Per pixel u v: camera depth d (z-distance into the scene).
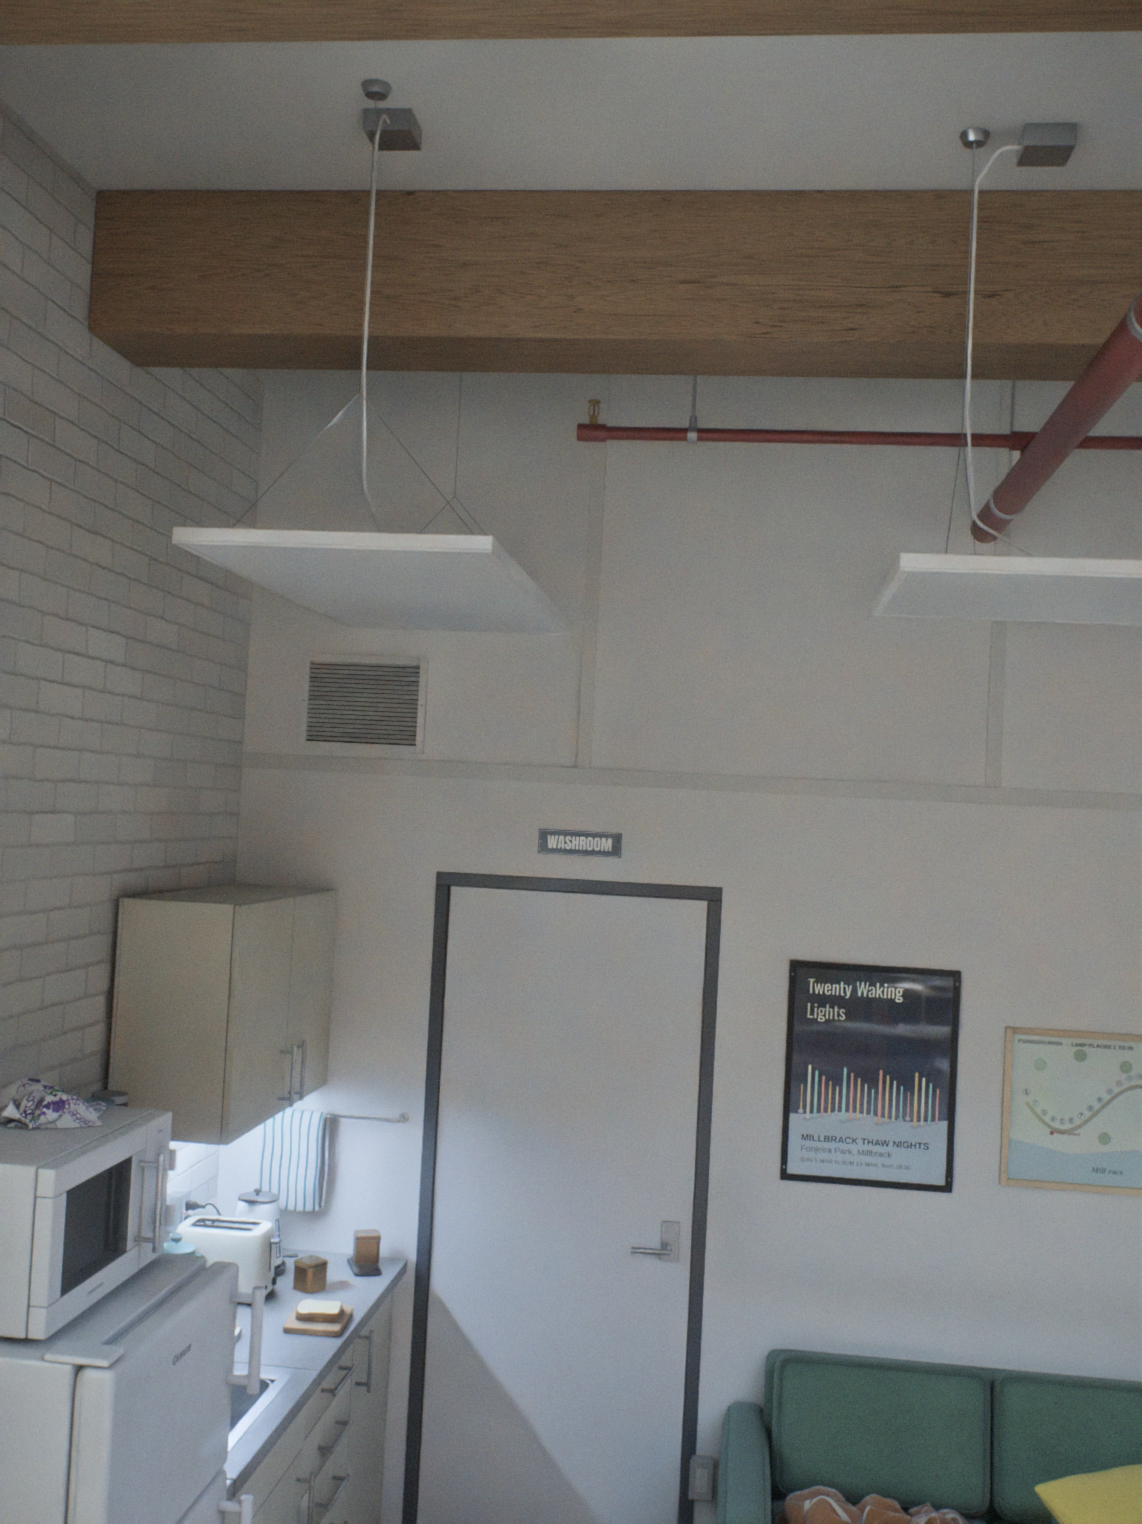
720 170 3.227
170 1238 4.265
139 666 3.869
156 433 3.908
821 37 2.660
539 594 3.318
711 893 4.488
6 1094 2.634
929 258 3.260
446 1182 4.562
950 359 3.366
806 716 4.480
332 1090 4.605
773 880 4.472
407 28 2.054
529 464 4.611
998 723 4.404
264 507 4.706
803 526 4.504
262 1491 3.299
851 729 4.462
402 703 4.625
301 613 4.678
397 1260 4.510
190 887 4.294
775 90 2.861
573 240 3.355
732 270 3.310
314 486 4.690
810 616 4.490
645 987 4.514
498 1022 4.563
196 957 3.733
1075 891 4.367
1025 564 2.657
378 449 4.670
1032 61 2.706
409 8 2.002
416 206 3.402
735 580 4.521
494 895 4.580
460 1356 4.535
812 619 4.489
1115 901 4.352
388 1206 4.570
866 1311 4.389
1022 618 3.217
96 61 2.882
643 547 4.559
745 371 3.534
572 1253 4.508
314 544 2.757
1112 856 4.358
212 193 3.461
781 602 4.502
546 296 3.358
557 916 4.554
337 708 4.638
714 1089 4.467
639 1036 4.510
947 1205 4.374
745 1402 4.344
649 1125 4.496
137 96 3.019
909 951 4.416
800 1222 4.422
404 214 3.405
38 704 3.335
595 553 4.567
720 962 4.480
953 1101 4.366
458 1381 4.533
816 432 3.798
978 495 4.446
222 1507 2.649
